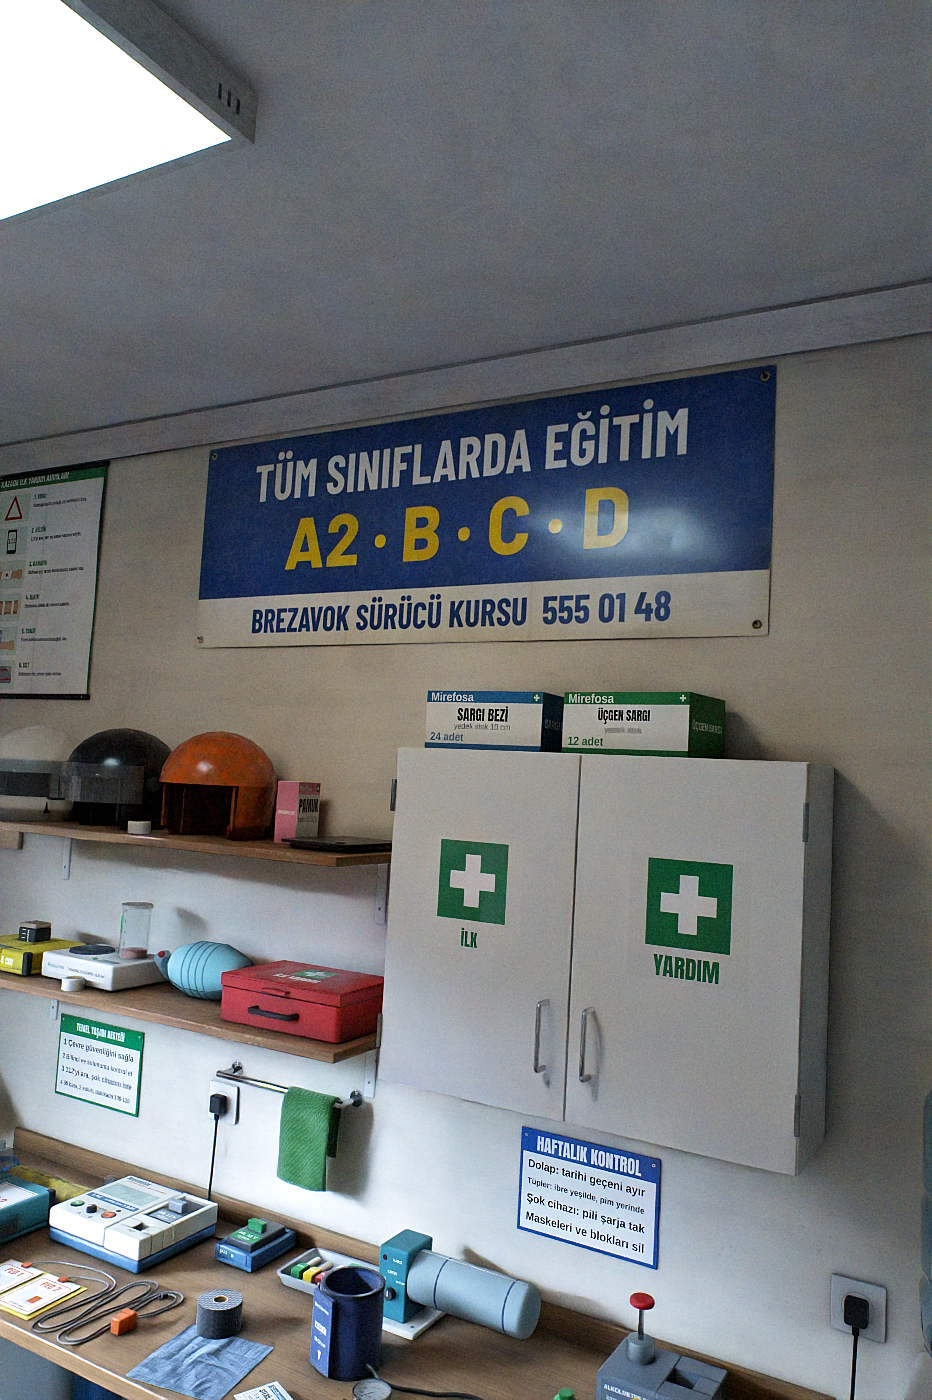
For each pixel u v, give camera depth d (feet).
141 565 8.697
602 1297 6.137
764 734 5.978
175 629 8.426
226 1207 7.543
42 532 9.353
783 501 6.052
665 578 6.353
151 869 8.304
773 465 6.102
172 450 8.643
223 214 5.300
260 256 5.715
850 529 5.848
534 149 4.614
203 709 8.188
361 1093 7.112
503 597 6.912
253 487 8.131
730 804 5.339
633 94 4.212
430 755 6.274
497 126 4.466
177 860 8.172
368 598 7.471
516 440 6.965
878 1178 5.460
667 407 6.458
